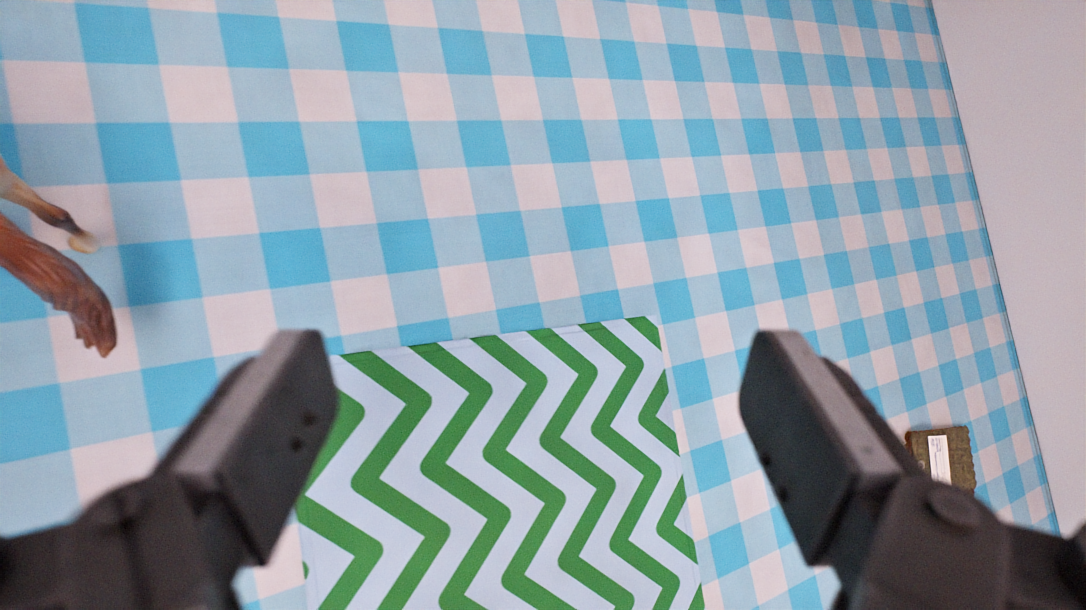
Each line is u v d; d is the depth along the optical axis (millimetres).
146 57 306
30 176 279
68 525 62
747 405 107
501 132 393
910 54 621
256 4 334
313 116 340
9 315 269
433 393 349
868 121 574
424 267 358
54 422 271
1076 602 60
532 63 411
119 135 297
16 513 261
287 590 304
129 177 296
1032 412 633
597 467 391
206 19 322
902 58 614
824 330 508
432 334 355
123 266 290
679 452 424
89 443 276
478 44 394
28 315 272
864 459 73
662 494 411
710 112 481
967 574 58
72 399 275
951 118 641
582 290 405
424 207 363
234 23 328
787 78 529
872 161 569
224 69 322
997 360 620
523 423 372
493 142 390
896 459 78
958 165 635
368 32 361
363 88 355
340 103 348
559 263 400
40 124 283
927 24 644
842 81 564
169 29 313
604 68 439
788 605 450
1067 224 577
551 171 407
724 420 446
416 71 372
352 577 316
